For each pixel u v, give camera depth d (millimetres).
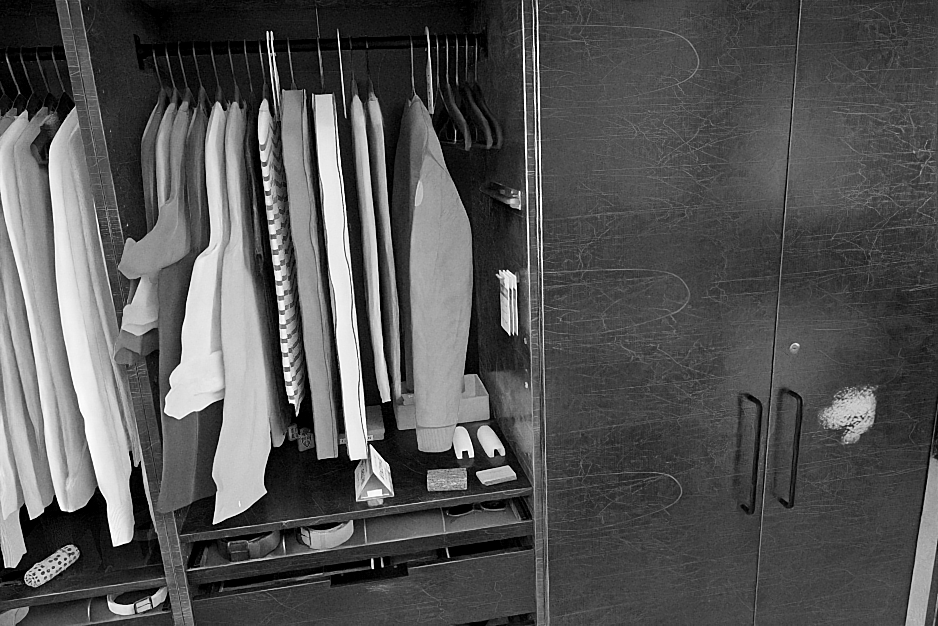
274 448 1707
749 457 1514
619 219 1320
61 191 1233
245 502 1350
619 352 1392
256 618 1430
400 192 1695
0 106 1349
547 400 1392
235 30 1650
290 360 1413
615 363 1397
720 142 1316
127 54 1322
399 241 1734
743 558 1582
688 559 1556
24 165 1232
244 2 1533
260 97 1698
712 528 1545
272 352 1417
